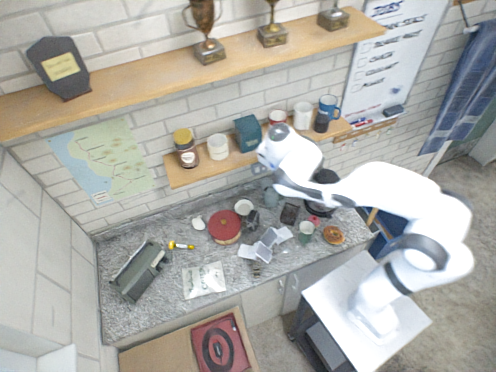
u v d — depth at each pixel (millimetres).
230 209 1618
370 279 920
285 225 1530
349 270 1325
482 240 2335
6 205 935
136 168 1301
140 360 1341
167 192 1493
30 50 742
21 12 773
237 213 1598
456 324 1986
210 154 1244
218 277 1368
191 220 1594
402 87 1512
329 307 1235
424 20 1243
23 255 938
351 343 1147
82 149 1135
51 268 1074
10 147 1034
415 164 2248
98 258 1497
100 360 1213
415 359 1883
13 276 859
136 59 964
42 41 746
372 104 1528
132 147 1211
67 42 776
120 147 1191
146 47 948
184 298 1339
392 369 1861
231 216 1500
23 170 1102
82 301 1226
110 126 1106
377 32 955
